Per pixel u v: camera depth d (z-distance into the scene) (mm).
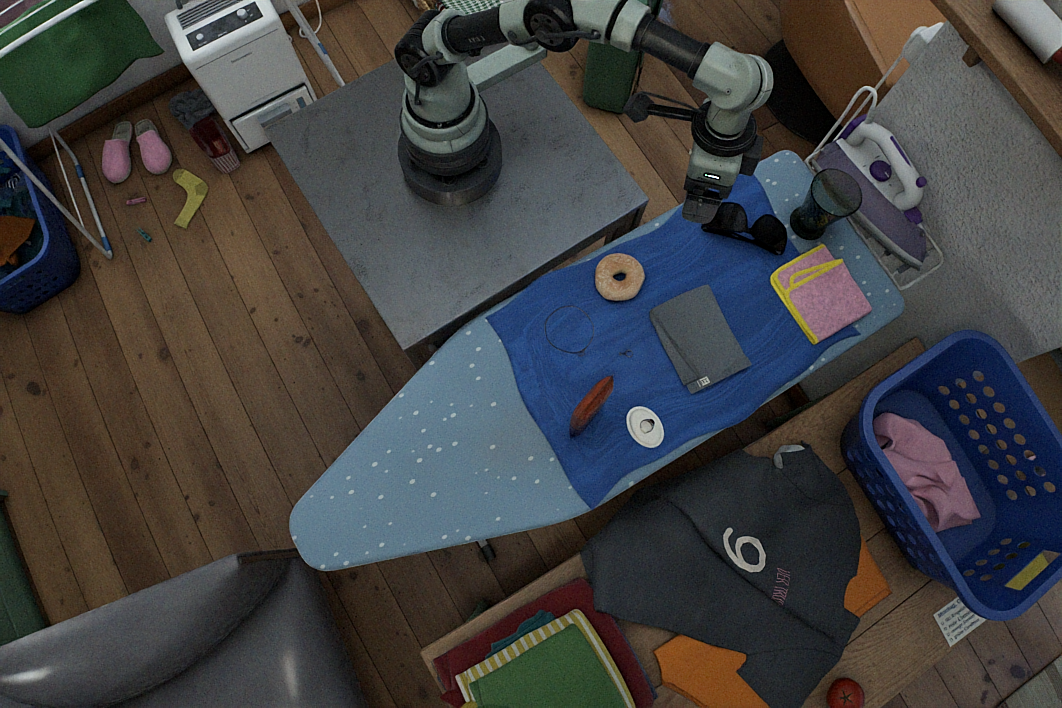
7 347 1910
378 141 1095
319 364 1934
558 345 1036
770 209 1107
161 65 2058
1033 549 1011
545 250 1056
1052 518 1022
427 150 951
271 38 1707
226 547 1796
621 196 1085
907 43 1059
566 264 2039
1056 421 1966
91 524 1792
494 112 1116
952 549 1122
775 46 2266
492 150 1047
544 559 1821
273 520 1819
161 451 1853
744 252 1086
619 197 1084
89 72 1375
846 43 1610
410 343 1010
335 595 1777
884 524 1128
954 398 1133
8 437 1842
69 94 1383
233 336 1945
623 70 1953
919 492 1117
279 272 2000
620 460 994
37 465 1826
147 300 1965
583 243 1088
